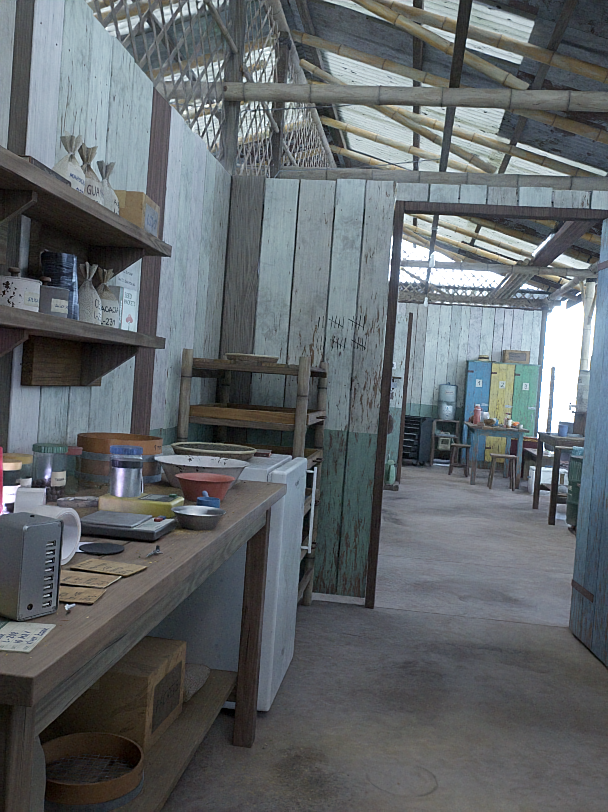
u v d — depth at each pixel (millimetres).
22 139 2013
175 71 5897
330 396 4123
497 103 3889
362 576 4120
